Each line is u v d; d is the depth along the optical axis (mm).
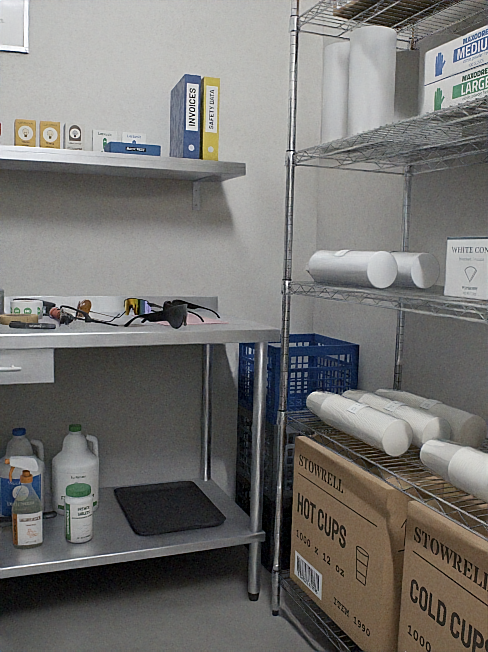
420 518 1375
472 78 1224
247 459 2438
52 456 2371
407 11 1738
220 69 2441
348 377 2309
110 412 2434
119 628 1921
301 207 2631
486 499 1209
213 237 2507
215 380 2577
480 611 1195
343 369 2296
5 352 1717
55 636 1866
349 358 2367
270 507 2254
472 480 1233
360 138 1593
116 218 2361
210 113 2177
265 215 2576
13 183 2215
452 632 1271
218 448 2615
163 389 2501
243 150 2512
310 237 2661
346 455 1741
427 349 2010
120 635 1885
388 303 2201
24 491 2073
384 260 1568
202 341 1900
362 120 1617
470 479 1239
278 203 2591
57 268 2303
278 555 1990
